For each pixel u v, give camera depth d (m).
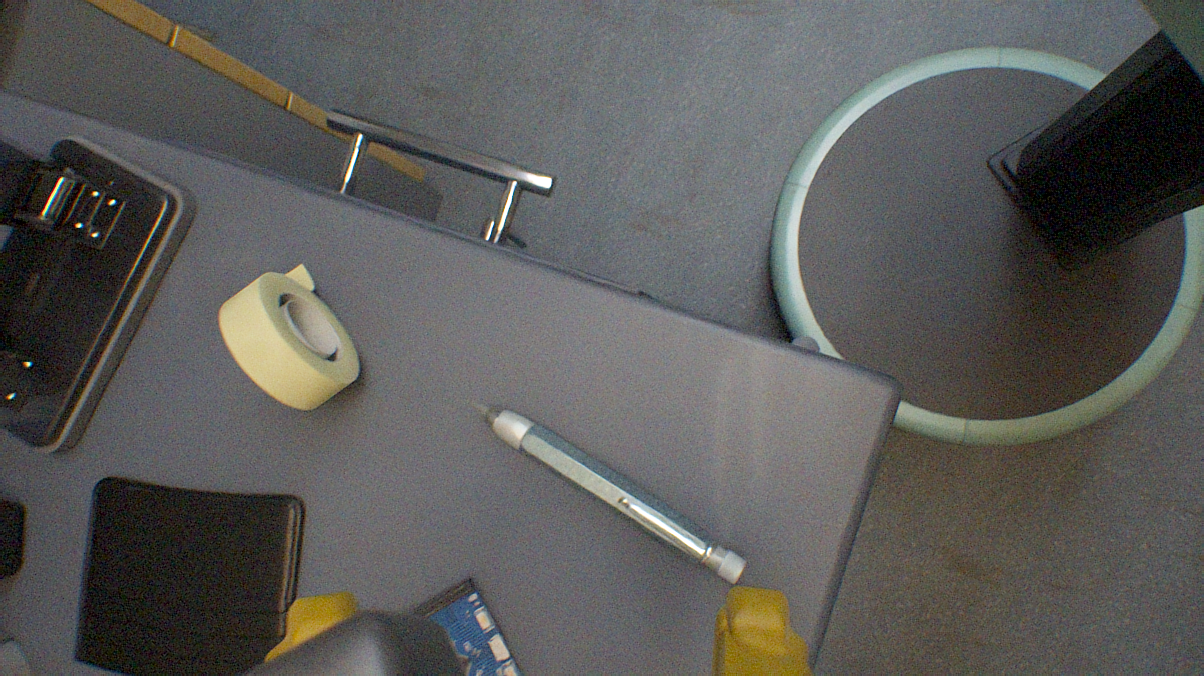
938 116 0.908
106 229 0.377
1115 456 1.045
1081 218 0.796
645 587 0.342
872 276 0.910
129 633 0.377
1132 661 1.030
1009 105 0.896
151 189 0.376
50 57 0.582
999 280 0.887
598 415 0.350
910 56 1.115
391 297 0.369
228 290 0.383
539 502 0.352
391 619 0.077
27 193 0.353
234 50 1.295
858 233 0.915
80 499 0.390
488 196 1.209
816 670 1.092
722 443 0.340
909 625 1.075
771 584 0.334
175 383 0.385
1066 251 0.865
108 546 0.380
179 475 0.382
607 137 1.183
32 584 0.392
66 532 0.390
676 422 0.344
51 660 0.388
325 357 0.344
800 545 0.332
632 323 0.349
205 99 0.725
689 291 1.149
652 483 0.344
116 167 0.380
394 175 1.068
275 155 0.835
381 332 0.369
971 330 0.889
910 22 1.118
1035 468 1.060
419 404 0.364
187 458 0.382
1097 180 0.726
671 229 1.159
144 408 0.387
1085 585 1.043
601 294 0.353
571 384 0.353
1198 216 0.860
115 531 0.380
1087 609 1.041
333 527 0.368
